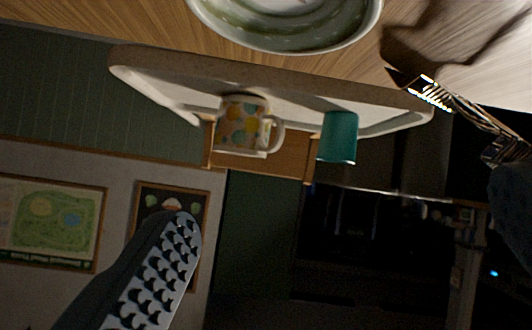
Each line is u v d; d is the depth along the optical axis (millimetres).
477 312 3921
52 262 1997
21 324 1999
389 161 1090
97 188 2012
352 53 212
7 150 1988
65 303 2019
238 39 169
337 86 299
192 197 2063
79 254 2010
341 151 400
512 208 51
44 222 1993
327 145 408
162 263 65
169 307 65
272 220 2265
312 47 167
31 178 1981
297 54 174
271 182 2263
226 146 381
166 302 65
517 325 3664
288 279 2276
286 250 2274
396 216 7134
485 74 212
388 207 7119
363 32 137
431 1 141
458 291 2236
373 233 4309
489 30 157
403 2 145
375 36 182
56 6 211
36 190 1988
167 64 297
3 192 1973
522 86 223
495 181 55
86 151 2019
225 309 2971
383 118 413
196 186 2079
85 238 2012
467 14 147
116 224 2041
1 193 1972
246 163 859
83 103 2018
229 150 379
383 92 300
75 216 2007
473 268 2203
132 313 56
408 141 1133
